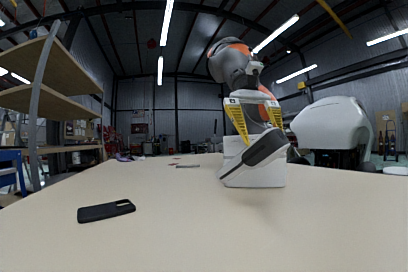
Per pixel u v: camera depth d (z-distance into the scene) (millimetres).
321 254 118
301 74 6208
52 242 128
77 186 446
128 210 299
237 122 301
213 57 421
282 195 360
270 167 434
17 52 357
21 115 1046
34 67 598
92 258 132
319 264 103
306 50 5507
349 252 94
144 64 8369
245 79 354
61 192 355
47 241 124
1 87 3861
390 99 2132
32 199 240
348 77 3700
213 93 11178
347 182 324
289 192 371
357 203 196
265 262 141
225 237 215
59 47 553
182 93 10403
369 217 134
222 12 4366
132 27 4775
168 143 10027
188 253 178
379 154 2621
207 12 4181
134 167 932
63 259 106
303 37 4896
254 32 5651
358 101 989
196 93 10750
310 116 1194
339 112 893
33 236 115
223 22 5065
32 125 425
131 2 3270
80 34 3253
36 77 420
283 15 4133
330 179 395
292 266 119
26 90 415
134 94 9341
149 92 9408
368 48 2473
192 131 10576
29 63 524
